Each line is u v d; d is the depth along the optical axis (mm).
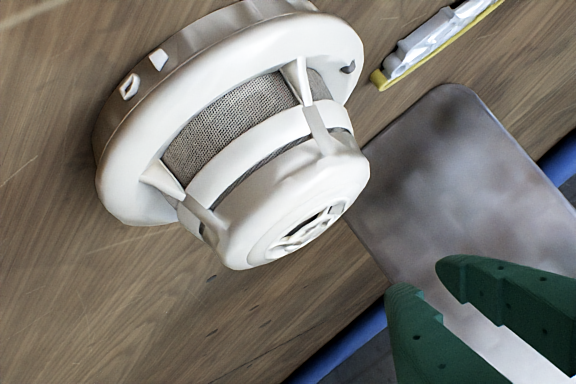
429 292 433
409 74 397
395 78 363
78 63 219
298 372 1365
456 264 170
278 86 248
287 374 1362
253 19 239
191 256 438
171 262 425
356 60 279
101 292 398
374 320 1195
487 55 450
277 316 783
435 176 435
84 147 262
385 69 359
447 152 433
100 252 351
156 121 230
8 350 388
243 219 242
